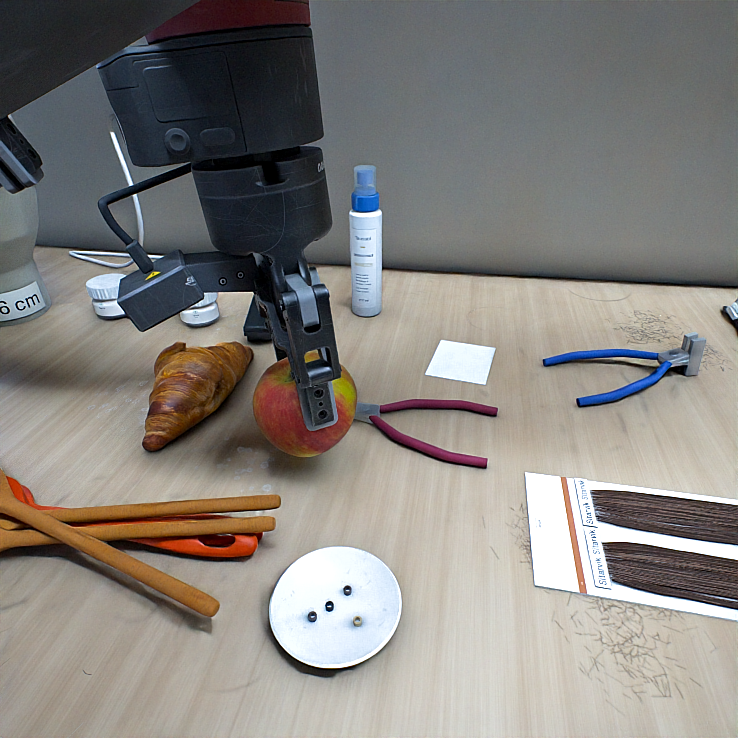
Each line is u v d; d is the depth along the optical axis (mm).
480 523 370
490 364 546
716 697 276
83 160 785
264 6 245
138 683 284
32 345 592
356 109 677
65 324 634
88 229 844
